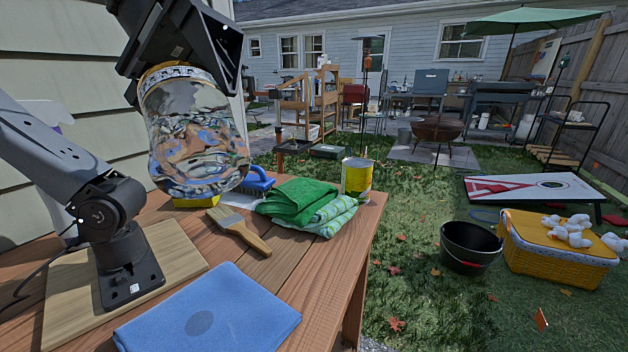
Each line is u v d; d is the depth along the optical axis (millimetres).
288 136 4815
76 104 506
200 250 445
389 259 1629
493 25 5666
